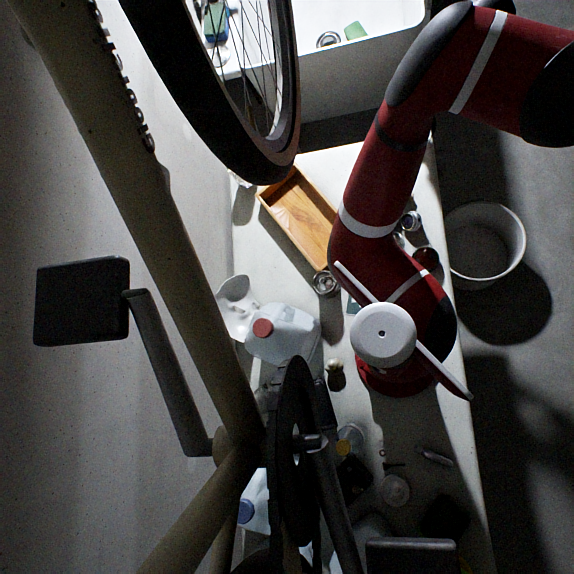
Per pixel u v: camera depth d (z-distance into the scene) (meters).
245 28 1.305
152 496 0.807
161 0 0.316
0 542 0.530
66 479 0.618
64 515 0.611
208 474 1.026
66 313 0.406
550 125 0.476
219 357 0.348
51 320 0.408
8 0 0.222
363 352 0.529
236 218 1.299
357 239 0.747
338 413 1.120
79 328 0.399
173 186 1.016
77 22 0.225
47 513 0.585
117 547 0.705
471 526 1.002
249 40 1.327
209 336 0.335
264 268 1.247
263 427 0.413
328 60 1.210
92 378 0.688
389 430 1.083
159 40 0.332
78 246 0.691
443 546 0.440
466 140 1.920
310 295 1.197
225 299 1.176
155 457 0.828
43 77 0.667
